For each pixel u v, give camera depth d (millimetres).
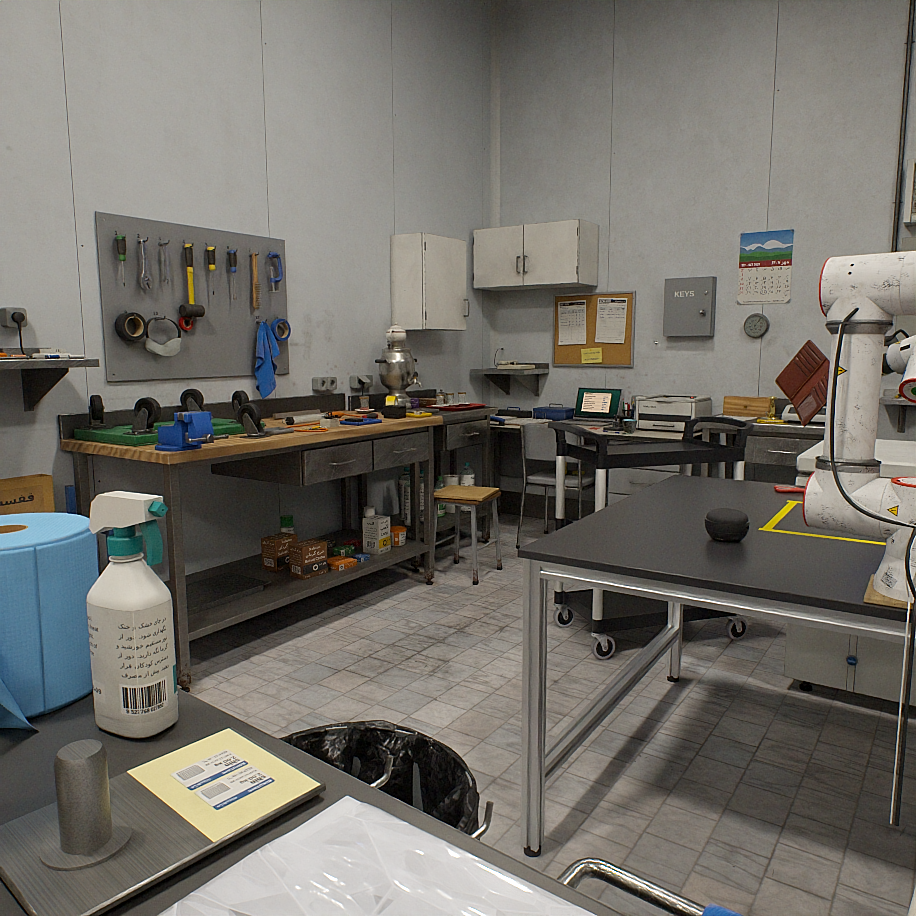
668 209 4750
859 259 1415
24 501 2768
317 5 3904
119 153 3079
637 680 2431
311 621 3479
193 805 660
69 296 2954
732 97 4463
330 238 4109
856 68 4096
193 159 3367
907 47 3933
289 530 3747
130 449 2697
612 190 4939
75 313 2979
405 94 4537
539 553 1742
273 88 3708
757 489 2497
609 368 5097
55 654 851
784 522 2031
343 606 3678
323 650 3147
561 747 1964
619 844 1919
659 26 4649
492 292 5501
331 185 4085
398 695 2740
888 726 2510
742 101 4435
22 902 549
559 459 3275
